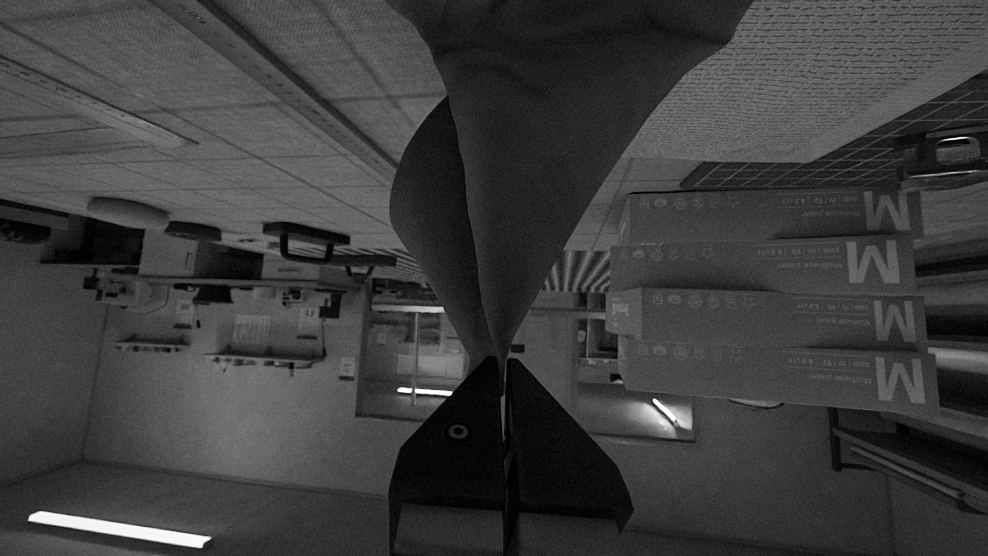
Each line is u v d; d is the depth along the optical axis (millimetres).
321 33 229
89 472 3702
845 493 2857
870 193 432
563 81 155
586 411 5651
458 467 92
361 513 3144
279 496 3374
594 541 85
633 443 3126
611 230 717
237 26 223
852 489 2854
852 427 2906
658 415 5573
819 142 333
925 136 309
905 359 403
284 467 3584
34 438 3588
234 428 3718
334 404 3589
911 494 2634
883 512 2804
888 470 2310
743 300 439
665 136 340
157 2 201
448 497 86
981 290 1801
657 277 501
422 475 89
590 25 202
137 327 4052
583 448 104
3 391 3384
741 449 3005
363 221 719
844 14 200
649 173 429
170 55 255
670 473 3061
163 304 4039
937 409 391
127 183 538
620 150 162
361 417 3521
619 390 7387
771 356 433
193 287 3702
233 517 3015
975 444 1975
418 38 230
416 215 165
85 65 269
